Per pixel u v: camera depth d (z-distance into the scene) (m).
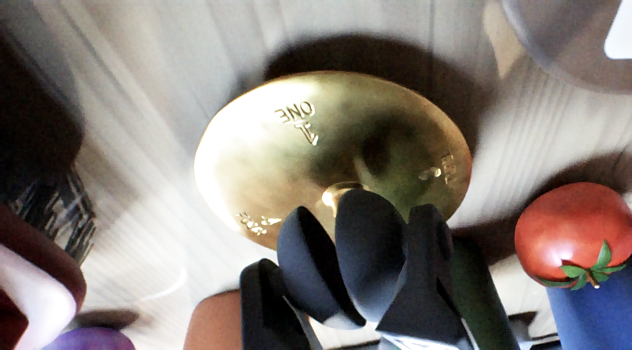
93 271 0.156
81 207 0.128
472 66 0.119
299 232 0.094
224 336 0.177
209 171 0.110
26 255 0.096
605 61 0.086
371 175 0.124
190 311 0.199
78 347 0.171
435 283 0.089
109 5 0.085
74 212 0.129
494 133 0.145
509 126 0.144
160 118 0.109
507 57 0.119
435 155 0.125
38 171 0.114
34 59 0.090
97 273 0.157
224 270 0.176
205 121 0.113
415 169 0.128
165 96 0.104
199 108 0.109
